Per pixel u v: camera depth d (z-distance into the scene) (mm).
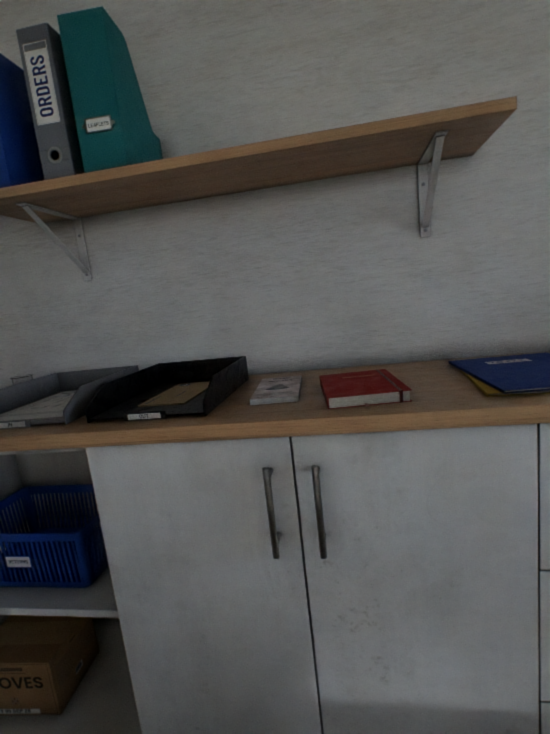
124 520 815
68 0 1101
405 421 681
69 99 932
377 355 1144
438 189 1046
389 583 752
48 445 797
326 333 1155
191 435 746
